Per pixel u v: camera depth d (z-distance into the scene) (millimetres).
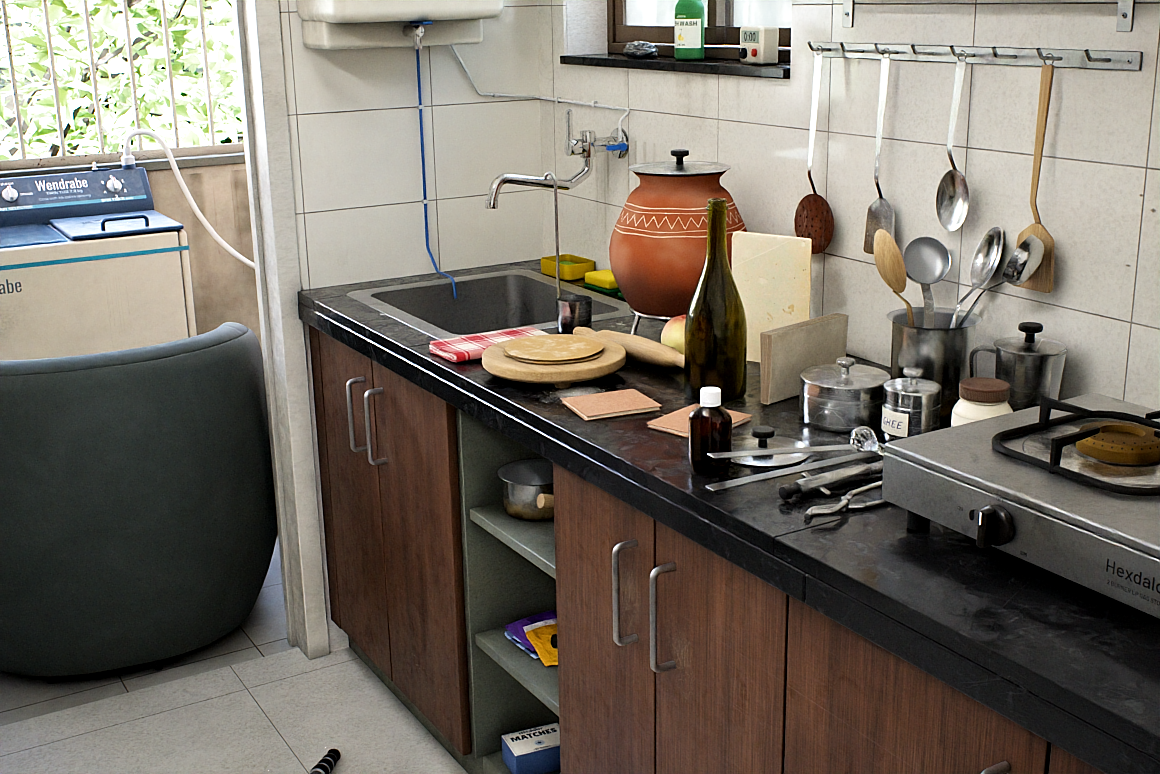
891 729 1403
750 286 2167
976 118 1911
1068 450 1450
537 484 2361
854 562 1422
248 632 3145
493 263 3019
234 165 4305
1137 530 1240
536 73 2964
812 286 2280
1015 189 1871
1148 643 1235
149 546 2758
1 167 3995
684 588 1710
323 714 2779
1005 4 1835
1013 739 1254
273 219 2729
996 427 1536
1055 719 1174
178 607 2856
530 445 1971
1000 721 1265
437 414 2310
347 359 2657
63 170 4035
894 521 1528
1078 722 1153
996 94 1873
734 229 2248
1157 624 1271
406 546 2540
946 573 1391
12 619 2754
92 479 2678
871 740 1434
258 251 2812
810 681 1511
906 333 1867
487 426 2308
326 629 3010
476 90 2890
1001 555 1432
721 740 1692
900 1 2001
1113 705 1131
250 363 2935
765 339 1942
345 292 2772
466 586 2369
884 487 1506
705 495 1619
